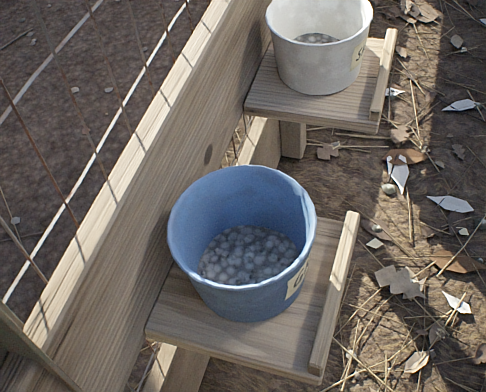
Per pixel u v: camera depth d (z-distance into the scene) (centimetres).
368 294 79.3
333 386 70.8
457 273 79.8
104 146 104.7
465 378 69.9
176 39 124.4
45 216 95.2
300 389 71.6
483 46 111.9
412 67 109.8
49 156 104.7
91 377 37.6
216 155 55.8
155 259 45.2
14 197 98.9
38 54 127.1
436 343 73.5
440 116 100.5
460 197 88.4
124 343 42.0
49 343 31.8
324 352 40.0
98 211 37.5
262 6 62.4
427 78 107.3
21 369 30.6
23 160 104.8
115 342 40.4
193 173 50.3
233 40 54.7
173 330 44.4
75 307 34.0
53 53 34.3
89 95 115.1
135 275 41.9
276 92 61.4
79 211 95.1
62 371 32.4
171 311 45.5
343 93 60.1
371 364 72.7
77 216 94.5
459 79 106.3
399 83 107.2
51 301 33.3
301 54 55.4
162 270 47.0
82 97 114.9
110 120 109.2
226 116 56.7
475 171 91.4
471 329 74.1
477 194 88.4
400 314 76.8
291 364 41.5
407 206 88.4
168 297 46.4
